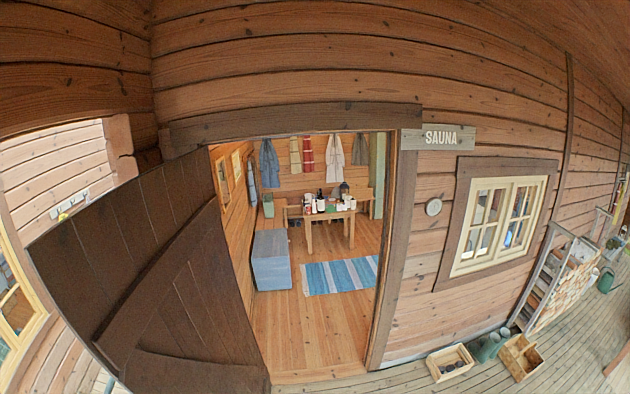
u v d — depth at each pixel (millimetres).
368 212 4864
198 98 878
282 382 1740
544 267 1499
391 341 1664
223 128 925
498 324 1917
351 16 805
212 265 959
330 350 2055
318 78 908
